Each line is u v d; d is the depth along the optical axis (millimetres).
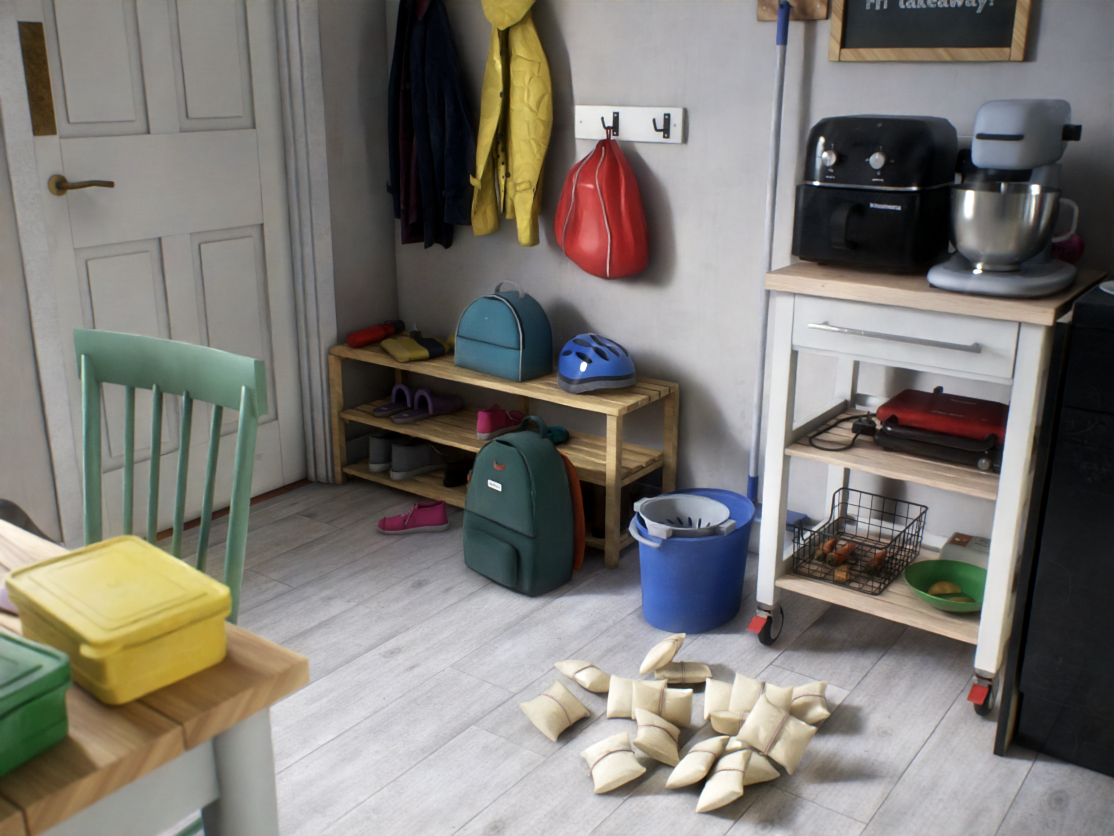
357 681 2402
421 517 3159
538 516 2734
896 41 2494
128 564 1071
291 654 1044
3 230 2550
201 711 951
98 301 2867
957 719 2273
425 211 3301
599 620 2673
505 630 2623
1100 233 2350
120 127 2835
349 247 3433
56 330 2683
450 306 3517
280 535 3147
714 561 2556
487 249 3368
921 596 2315
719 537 2527
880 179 2169
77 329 1775
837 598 2389
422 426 3341
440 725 2243
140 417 3033
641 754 2152
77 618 969
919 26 2457
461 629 2627
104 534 3001
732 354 2952
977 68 2415
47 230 2714
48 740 893
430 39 3188
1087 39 2276
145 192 2913
